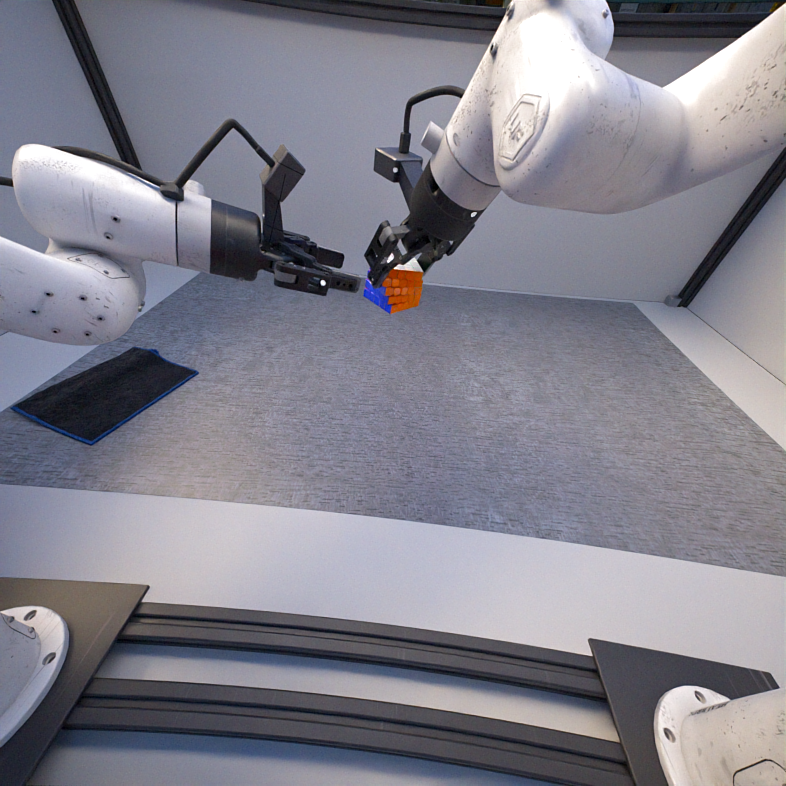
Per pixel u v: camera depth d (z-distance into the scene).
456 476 0.591
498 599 0.454
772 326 0.916
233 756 0.343
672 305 1.171
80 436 0.596
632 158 0.236
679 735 0.345
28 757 0.316
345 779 0.336
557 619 0.444
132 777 0.333
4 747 0.320
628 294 1.185
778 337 0.899
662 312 1.136
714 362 0.928
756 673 0.396
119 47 0.913
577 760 0.341
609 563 0.503
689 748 0.331
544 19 0.229
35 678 0.343
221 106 0.957
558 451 0.653
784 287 0.904
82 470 0.554
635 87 0.222
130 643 0.397
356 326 0.944
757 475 0.649
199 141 1.011
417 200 0.363
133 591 0.403
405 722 0.343
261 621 0.392
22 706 0.330
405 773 0.342
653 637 0.441
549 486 0.591
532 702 0.385
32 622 0.373
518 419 0.710
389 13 0.805
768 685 0.390
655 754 0.342
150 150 1.039
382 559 0.479
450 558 0.487
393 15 0.807
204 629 0.385
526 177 0.229
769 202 0.974
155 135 1.015
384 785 0.336
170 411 0.657
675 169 0.257
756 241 0.988
